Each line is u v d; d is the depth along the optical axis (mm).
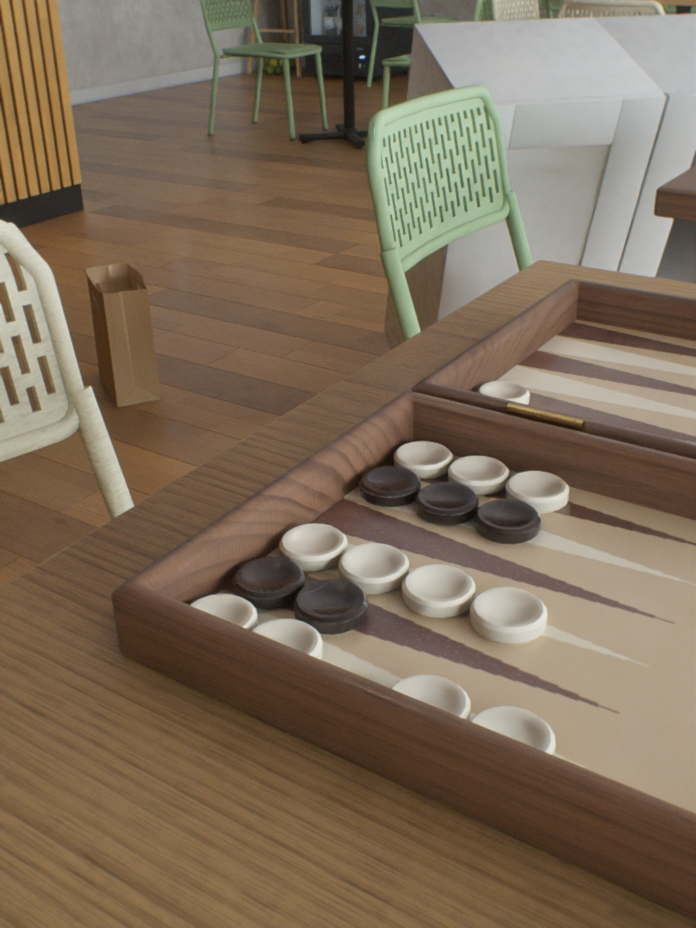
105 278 2505
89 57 6813
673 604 408
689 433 544
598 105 1794
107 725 362
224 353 2715
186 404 2428
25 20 3726
